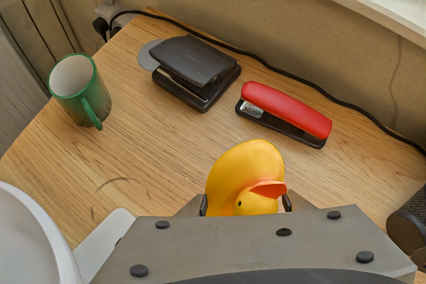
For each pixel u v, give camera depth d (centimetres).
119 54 57.1
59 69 44.8
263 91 45.8
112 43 58.6
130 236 11.2
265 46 58.1
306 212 13.1
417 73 41.4
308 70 56.0
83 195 42.5
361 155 46.4
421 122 47.4
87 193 42.7
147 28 60.6
